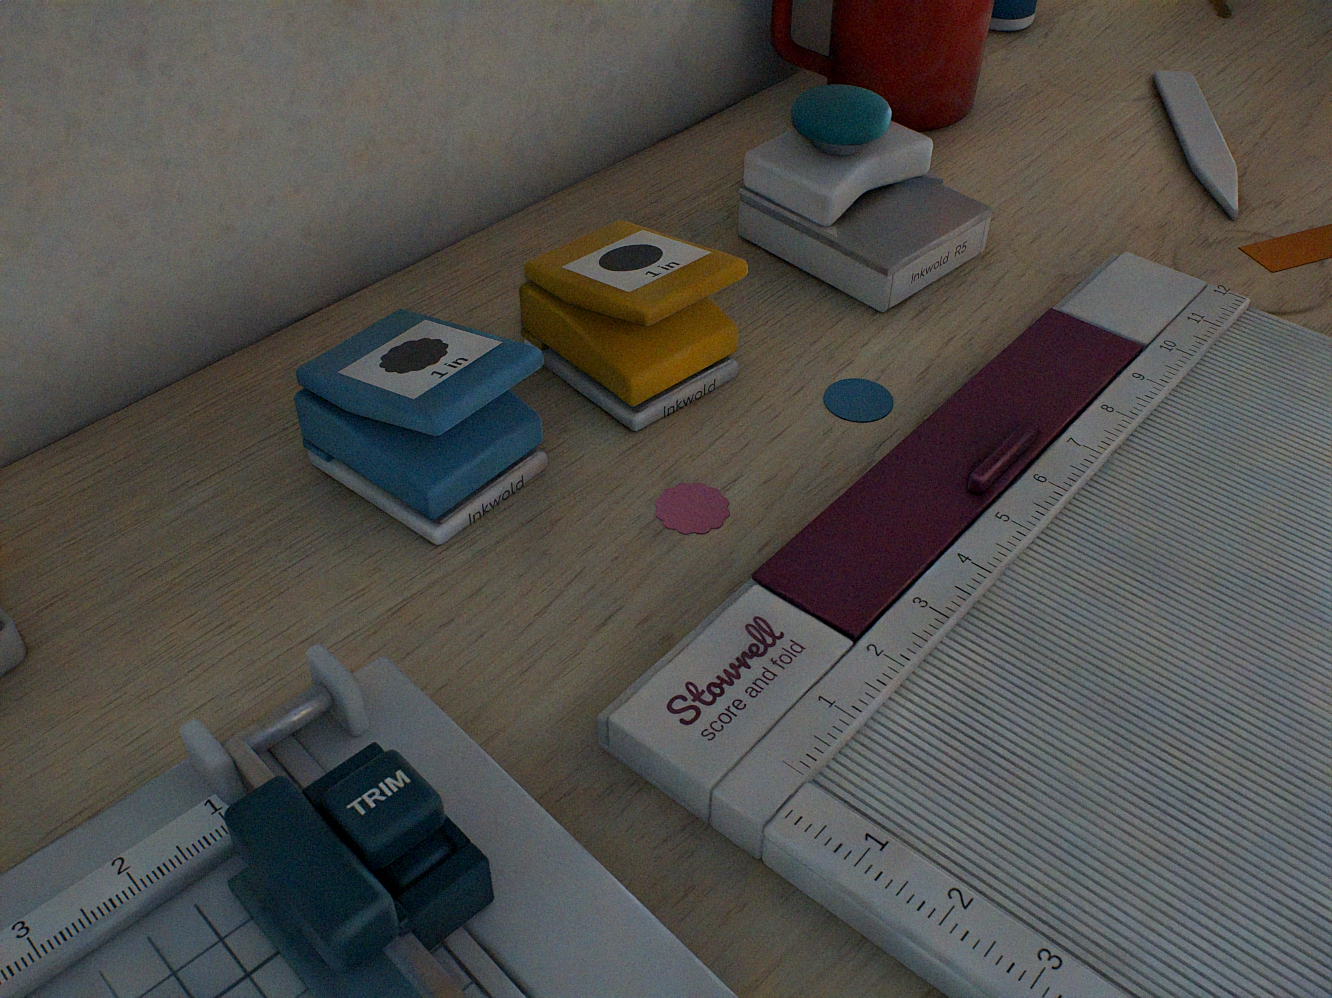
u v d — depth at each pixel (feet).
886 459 1.502
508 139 1.947
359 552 1.469
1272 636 1.325
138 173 1.535
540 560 1.462
